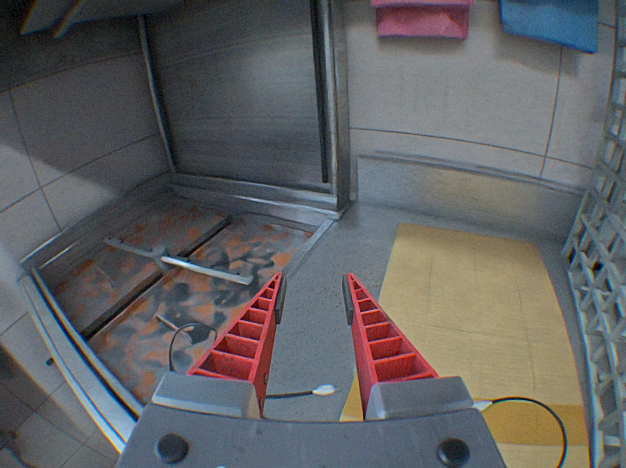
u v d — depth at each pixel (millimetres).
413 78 439
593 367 206
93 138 586
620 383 147
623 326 174
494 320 304
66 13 305
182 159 772
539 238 437
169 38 564
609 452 129
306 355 303
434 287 366
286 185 637
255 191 668
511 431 188
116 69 581
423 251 434
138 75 645
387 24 377
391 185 546
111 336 417
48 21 296
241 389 65
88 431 634
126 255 629
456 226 493
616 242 218
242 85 550
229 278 466
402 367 83
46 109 451
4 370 388
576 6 204
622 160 252
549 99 336
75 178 567
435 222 510
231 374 85
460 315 320
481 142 437
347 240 484
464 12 318
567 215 388
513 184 422
